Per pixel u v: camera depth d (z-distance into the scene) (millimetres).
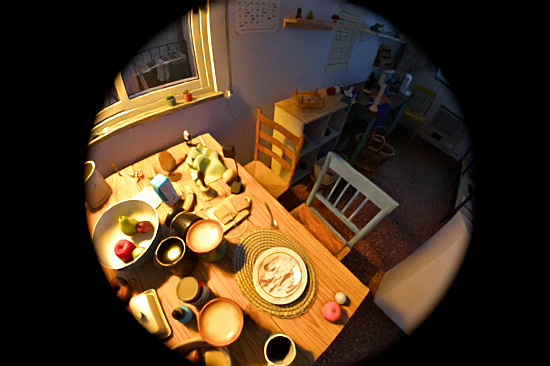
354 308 547
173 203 717
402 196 1912
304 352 456
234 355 434
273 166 1840
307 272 607
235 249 637
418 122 2370
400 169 2223
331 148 2025
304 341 477
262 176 1295
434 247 917
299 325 506
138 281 525
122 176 805
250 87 1118
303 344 471
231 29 796
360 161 2094
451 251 745
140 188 773
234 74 983
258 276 570
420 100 2418
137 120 746
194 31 715
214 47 806
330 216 1654
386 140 2652
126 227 557
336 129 1847
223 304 434
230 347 447
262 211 762
